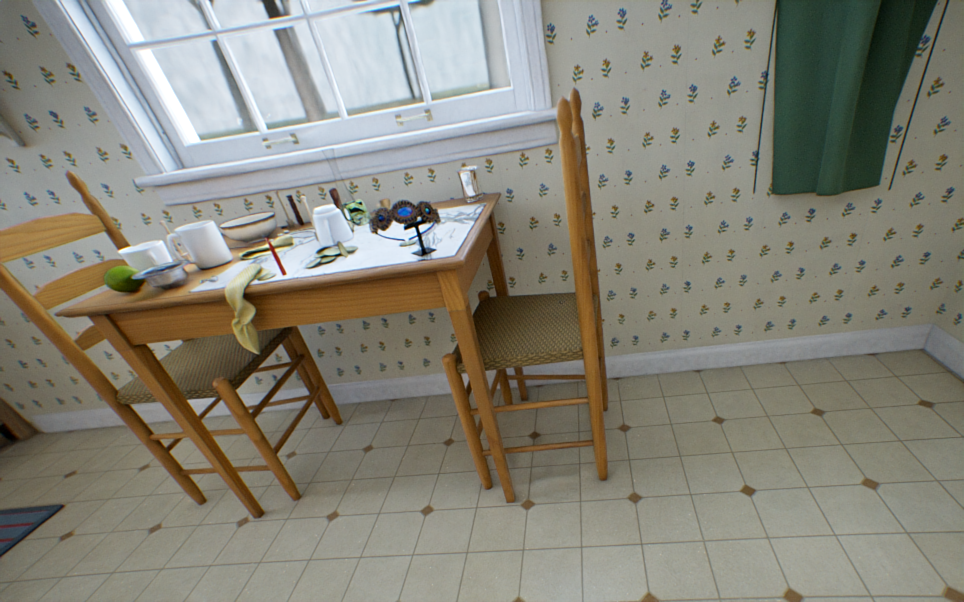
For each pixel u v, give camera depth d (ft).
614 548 3.838
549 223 4.877
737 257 4.962
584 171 3.900
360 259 3.284
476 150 4.484
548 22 3.926
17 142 4.714
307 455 5.545
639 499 4.218
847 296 5.137
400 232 3.760
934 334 5.214
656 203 4.698
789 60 3.885
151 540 4.781
